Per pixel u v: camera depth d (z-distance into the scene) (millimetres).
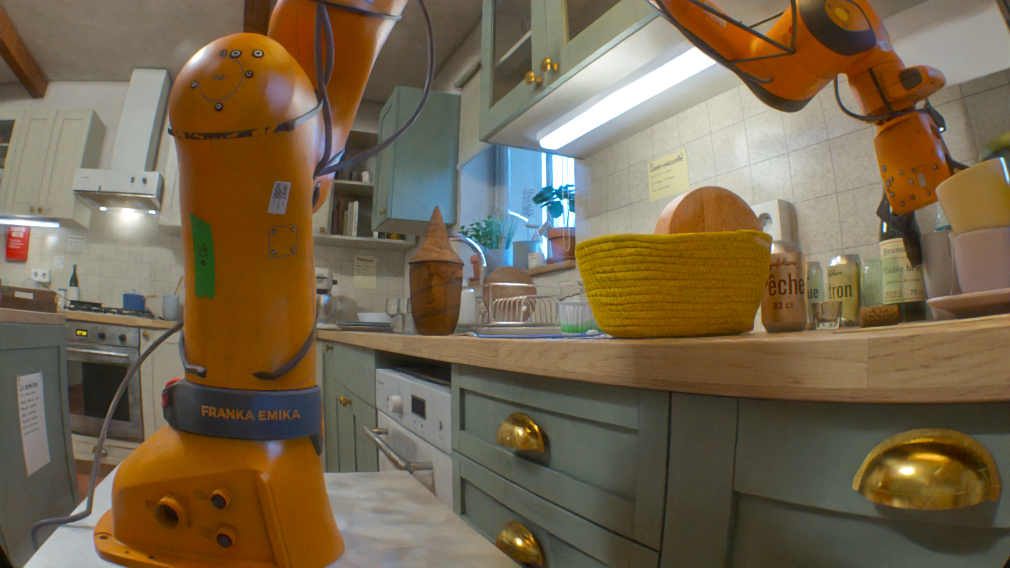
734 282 477
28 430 926
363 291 3340
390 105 2641
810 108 875
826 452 258
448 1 2357
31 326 1020
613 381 431
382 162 2712
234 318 323
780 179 950
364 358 1505
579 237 1618
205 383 316
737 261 476
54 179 2172
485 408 728
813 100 867
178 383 327
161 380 2202
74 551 224
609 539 438
